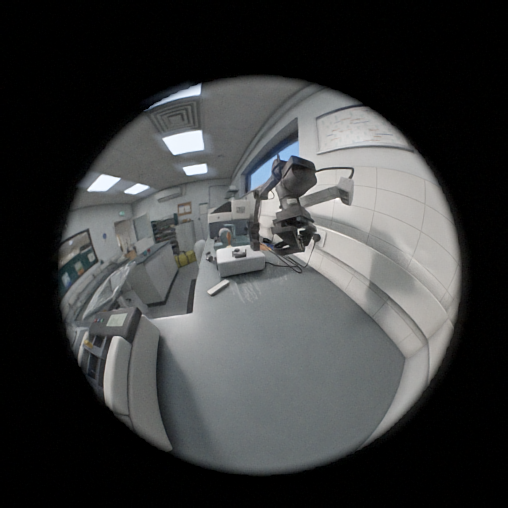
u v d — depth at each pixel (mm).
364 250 238
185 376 115
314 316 292
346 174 183
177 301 1332
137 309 119
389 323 149
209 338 221
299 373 150
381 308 198
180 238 2455
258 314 304
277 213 193
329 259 450
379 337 155
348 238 292
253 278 460
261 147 563
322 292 390
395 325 120
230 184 2435
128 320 82
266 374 155
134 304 988
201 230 2983
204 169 1343
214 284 413
